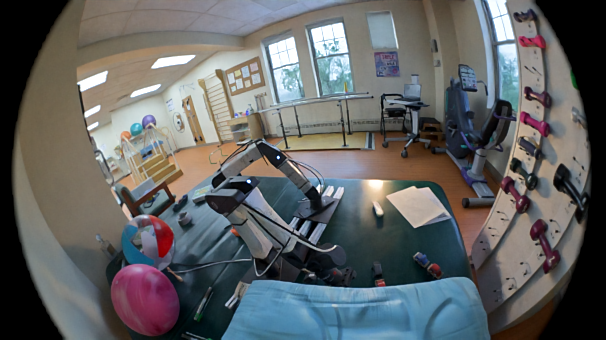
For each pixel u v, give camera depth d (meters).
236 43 3.228
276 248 0.425
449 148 1.937
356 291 0.237
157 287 0.370
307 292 0.246
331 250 0.406
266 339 0.162
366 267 0.573
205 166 3.683
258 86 3.970
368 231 0.729
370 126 3.457
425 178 1.740
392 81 2.873
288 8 2.347
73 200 0.471
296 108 3.956
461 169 1.553
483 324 0.086
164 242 0.641
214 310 0.483
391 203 0.850
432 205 0.747
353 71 3.192
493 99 1.256
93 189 0.655
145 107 4.947
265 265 0.498
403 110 2.637
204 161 4.076
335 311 0.193
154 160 3.418
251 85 4.026
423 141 2.364
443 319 0.126
